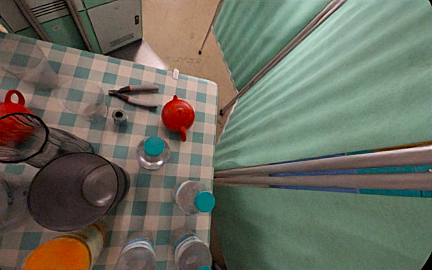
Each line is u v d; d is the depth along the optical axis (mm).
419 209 186
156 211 441
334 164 264
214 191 800
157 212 442
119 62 506
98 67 484
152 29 1411
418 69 236
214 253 1144
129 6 893
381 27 336
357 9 440
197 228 462
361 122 269
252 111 766
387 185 203
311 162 304
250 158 537
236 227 648
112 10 849
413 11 283
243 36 964
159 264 416
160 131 494
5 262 334
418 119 203
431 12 245
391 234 217
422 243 189
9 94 362
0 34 429
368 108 267
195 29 1547
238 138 738
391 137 217
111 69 494
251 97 872
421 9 265
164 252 425
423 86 214
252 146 570
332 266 305
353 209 253
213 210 872
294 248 385
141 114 489
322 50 490
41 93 426
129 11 918
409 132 202
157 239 427
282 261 440
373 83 288
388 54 287
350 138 268
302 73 521
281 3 714
